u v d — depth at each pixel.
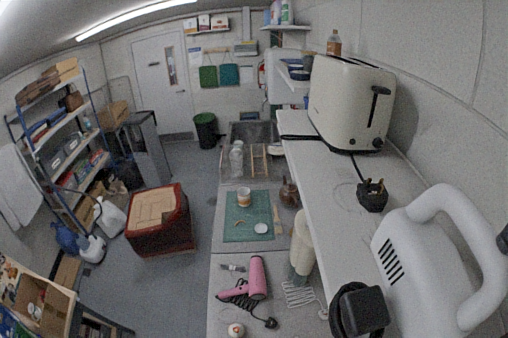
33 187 1.127
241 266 0.941
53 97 1.564
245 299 0.814
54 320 0.469
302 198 0.329
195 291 1.636
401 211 0.189
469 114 0.207
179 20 2.395
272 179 1.472
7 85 0.705
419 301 0.122
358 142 0.383
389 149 0.431
